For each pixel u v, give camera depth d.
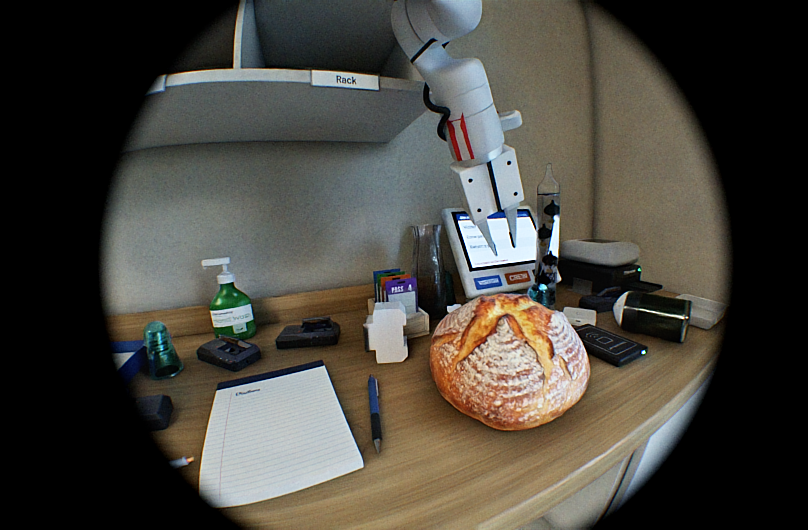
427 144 0.705
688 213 0.677
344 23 0.430
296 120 0.458
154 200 0.504
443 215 0.643
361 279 0.697
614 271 0.654
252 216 0.584
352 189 0.655
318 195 0.629
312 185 0.621
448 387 0.308
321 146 0.614
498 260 0.627
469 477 0.230
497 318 0.318
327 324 0.519
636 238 0.836
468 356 0.297
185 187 0.524
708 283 0.639
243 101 0.353
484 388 0.273
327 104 0.400
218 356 0.430
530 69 0.786
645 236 0.807
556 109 0.844
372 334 0.423
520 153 0.816
